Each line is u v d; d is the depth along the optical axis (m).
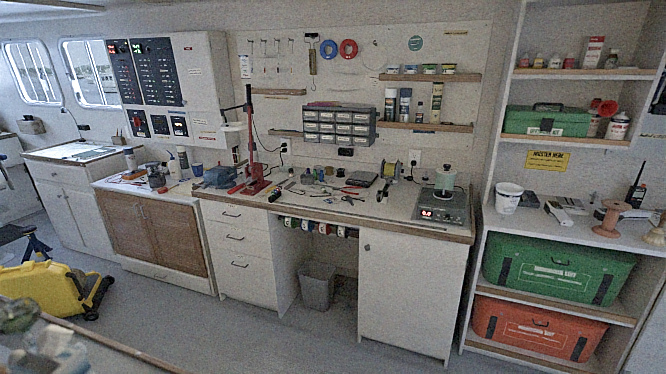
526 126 1.488
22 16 2.692
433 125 1.726
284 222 1.879
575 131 1.429
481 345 1.784
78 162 2.364
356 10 1.764
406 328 1.753
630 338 1.473
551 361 1.719
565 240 1.389
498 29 1.568
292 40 1.914
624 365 1.522
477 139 1.796
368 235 1.607
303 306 2.243
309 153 2.223
